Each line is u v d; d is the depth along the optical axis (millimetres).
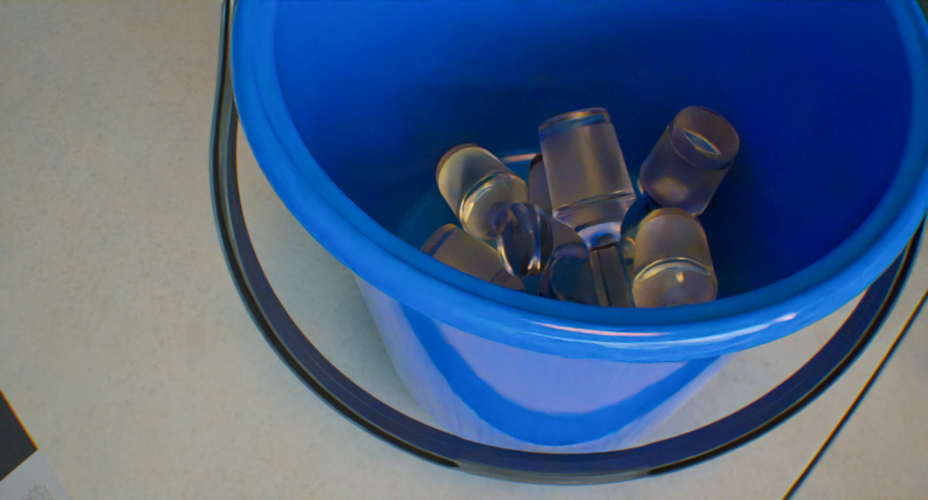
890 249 237
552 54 482
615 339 224
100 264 532
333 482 467
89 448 472
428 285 230
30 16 645
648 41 454
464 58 467
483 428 418
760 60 401
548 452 437
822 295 229
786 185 405
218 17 635
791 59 378
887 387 491
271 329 380
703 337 224
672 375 308
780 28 377
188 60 614
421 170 521
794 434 478
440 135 511
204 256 535
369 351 505
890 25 294
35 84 608
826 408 486
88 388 491
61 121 589
